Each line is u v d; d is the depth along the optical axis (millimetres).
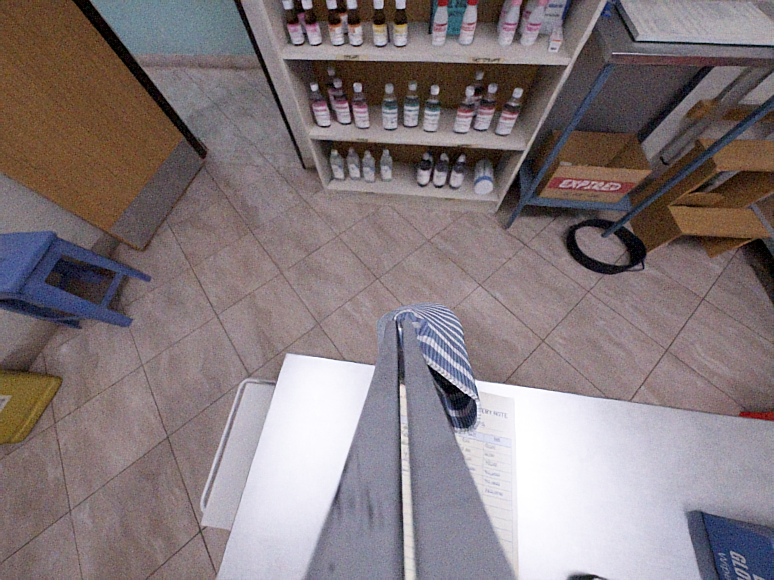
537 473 353
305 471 365
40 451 1054
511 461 358
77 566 887
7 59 937
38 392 1095
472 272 1351
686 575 302
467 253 1406
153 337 1260
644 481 344
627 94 1119
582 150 1287
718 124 1172
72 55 1104
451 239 1453
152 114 1453
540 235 1441
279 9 881
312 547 328
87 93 1168
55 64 1058
